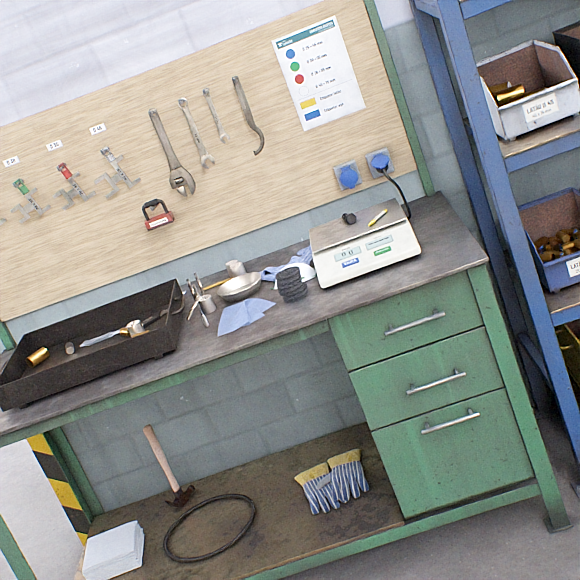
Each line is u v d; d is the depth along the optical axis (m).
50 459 3.408
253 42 2.888
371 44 2.899
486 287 2.494
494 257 3.122
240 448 3.416
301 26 2.875
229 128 2.978
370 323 2.533
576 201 2.956
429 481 2.711
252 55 2.902
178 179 2.986
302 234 3.135
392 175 3.044
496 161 2.487
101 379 2.653
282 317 2.576
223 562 2.901
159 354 2.621
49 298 3.167
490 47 2.937
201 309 2.831
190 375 2.571
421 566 2.833
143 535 3.205
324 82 2.934
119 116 2.958
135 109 2.952
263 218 3.085
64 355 2.905
